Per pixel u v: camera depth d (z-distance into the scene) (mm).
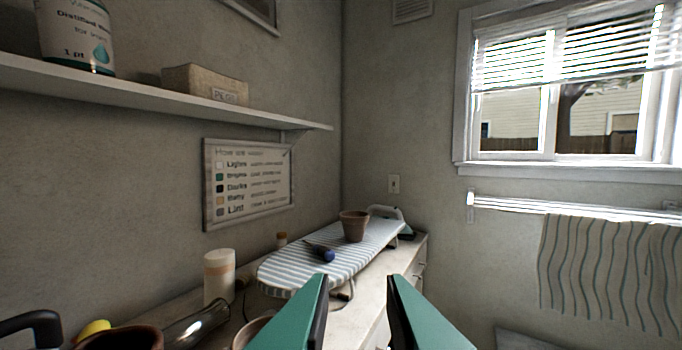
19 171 493
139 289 656
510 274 1167
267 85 1005
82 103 555
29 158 501
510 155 1229
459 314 1285
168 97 502
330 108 1441
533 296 1131
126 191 622
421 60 1312
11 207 488
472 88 1222
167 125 692
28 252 507
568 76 1054
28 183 502
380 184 1460
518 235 1144
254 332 472
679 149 958
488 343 1229
